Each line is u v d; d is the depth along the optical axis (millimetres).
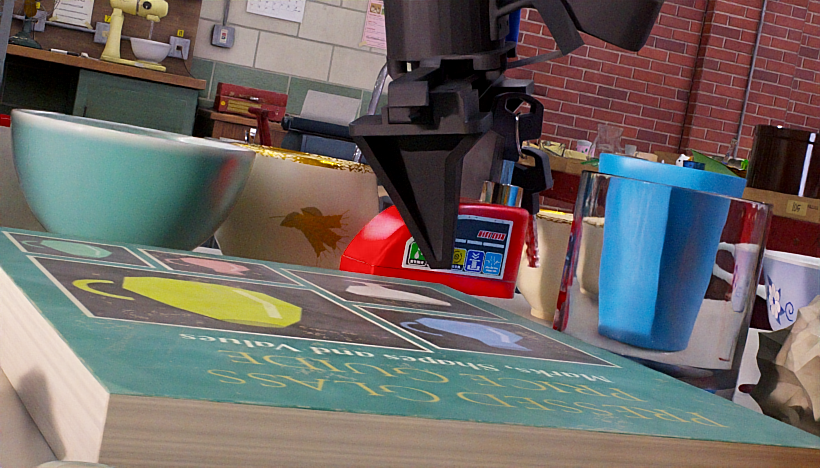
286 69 7117
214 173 603
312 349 386
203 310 420
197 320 400
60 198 593
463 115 581
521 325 526
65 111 6767
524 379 401
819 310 539
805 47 8125
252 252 690
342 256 654
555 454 340
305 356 373
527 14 7585
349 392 335
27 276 424
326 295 509
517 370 415
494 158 698
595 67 7741
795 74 8127
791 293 794
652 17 603
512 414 345
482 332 486
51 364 345
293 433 309
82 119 676
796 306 793
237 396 307
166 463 297
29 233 532
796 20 7971
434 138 615
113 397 290
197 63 6977
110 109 6160
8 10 4384
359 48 7219
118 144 580
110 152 580
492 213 660
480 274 662
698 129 7870
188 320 397
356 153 3139
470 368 403
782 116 8023
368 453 318
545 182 679
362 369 369
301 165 682
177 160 589
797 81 8137
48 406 341
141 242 605
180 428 297
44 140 588
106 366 313
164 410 295
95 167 583
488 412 341
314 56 7152
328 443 313
